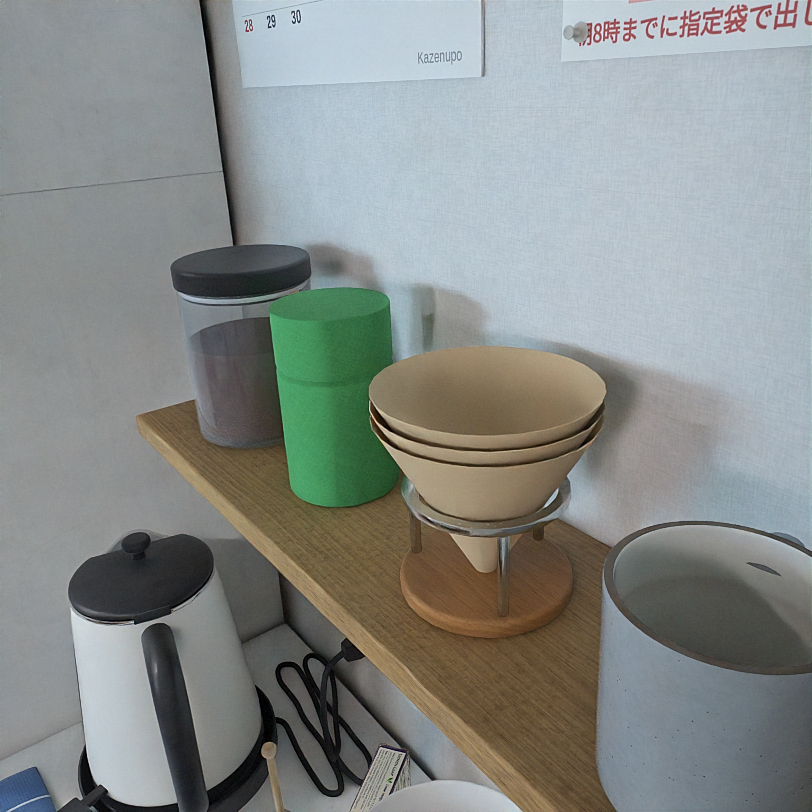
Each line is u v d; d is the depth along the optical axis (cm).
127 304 67.8
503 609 35.9
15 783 69.4
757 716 22.1
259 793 68.2
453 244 47.0
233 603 84.8
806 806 24.3
